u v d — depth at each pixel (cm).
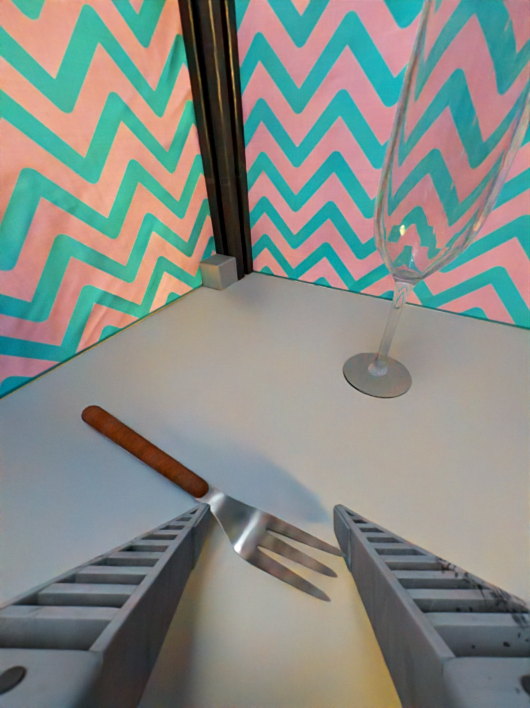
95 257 25.5
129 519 15.1
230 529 14.1
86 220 23.9
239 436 19.1
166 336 29.2
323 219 32.7
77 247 24.0
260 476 16.8
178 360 25.9
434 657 5.4
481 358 25.0
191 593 12.5
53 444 19.0
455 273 28.8
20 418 20.9
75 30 19.5
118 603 7.0
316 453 17.9
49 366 25.0
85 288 25.6
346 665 10.7
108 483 16.7
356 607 12.0
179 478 15.2
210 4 23.6
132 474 17.1
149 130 26.1
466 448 17.9
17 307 21.7
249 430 19.5
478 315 30.0
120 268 27.9
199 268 37.6
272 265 40.2
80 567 8.1
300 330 29.4
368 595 9.1
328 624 11.6
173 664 10.8
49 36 18.5
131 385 23.4
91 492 16.3
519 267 25.9
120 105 23.4
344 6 22.2
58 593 7.0
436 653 5.4
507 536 13.9
